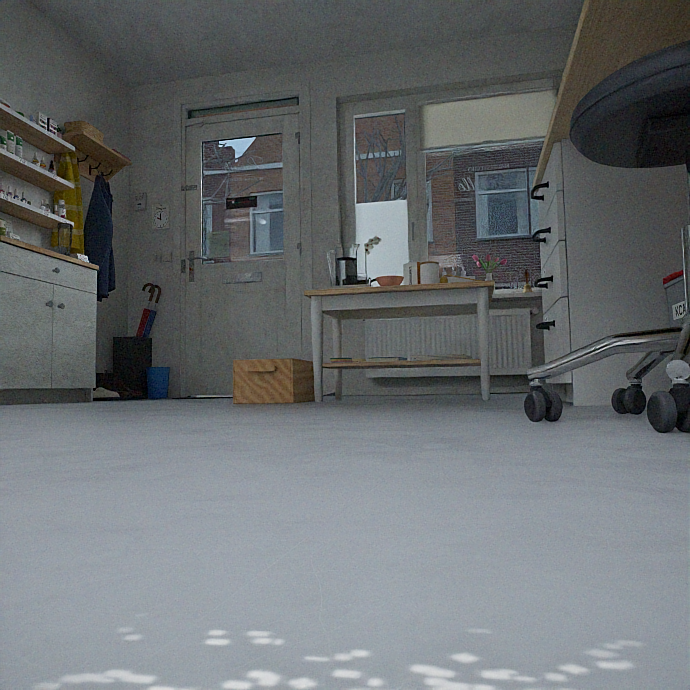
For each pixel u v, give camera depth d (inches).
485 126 165.23
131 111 186.50
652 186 61.61
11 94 138.27
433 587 7.13
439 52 166.33
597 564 7.92
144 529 10.36
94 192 161.74
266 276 173.08
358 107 173.77
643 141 36.14
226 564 8.21
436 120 168.32
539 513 11.08
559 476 15.42
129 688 4.84
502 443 24.24
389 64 169.25
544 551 8.57
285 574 7.73
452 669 5.07
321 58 172.95
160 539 9.65
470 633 5.79
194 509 12.01
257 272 173.60
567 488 13.65
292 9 150.31
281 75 176.26
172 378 177.21
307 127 172.76
